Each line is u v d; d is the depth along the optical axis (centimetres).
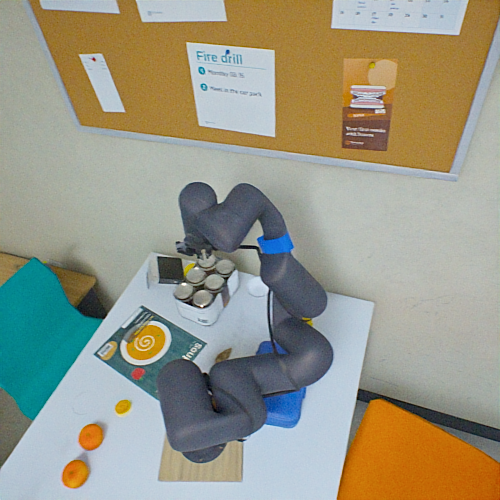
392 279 120.8
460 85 76.4
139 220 144.0
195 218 76.1
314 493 93.6
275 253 84.2
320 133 93.6
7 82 118.8
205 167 115.3
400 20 72.3
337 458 98.2
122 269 172.9
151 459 101.8
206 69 92.2
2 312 137.5
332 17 75.8
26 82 116.2
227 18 82.7
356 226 111.2
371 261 118.6
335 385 110.6
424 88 79.0
